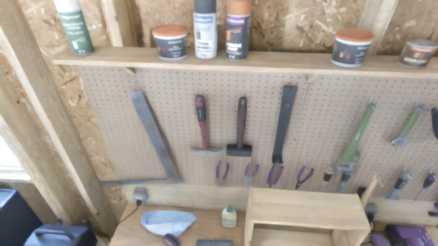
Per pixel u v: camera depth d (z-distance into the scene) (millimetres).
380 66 858
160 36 839
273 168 1269
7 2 1014
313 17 1006
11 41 1044
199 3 793
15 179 1623
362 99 1027
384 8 839
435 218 1477
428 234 1423
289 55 931
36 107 1233
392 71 828
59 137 1362
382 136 1134
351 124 1108
